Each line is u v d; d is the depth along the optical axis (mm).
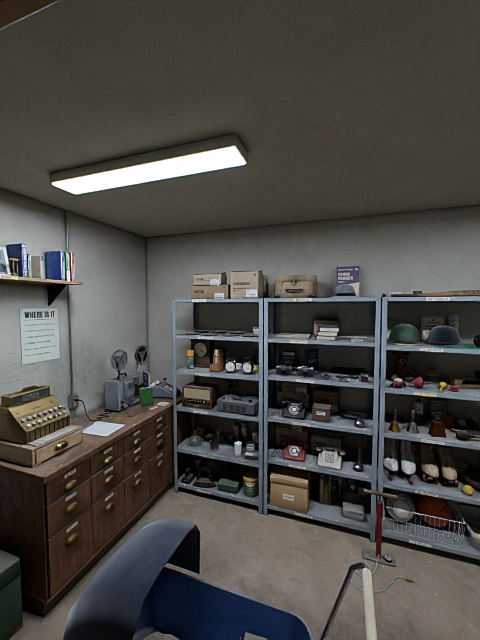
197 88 1082
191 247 3246
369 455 2640
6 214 2036
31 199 2195
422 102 1158
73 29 850
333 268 2747
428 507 2301
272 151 1525
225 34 866
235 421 3174
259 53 932
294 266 2870
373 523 2299
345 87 1078
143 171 1604
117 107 1185
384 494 2112
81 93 1106
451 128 1329
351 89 1088
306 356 2690
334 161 1632
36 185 1952
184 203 2301
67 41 888
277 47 910
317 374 2588
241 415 2657
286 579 1997
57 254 2247
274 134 1373
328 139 1415
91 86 1071
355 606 1817
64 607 1814
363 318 2681
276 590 1920
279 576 2019
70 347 2508
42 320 2287
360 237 2654
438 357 2495
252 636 1067
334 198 2197
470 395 2050
